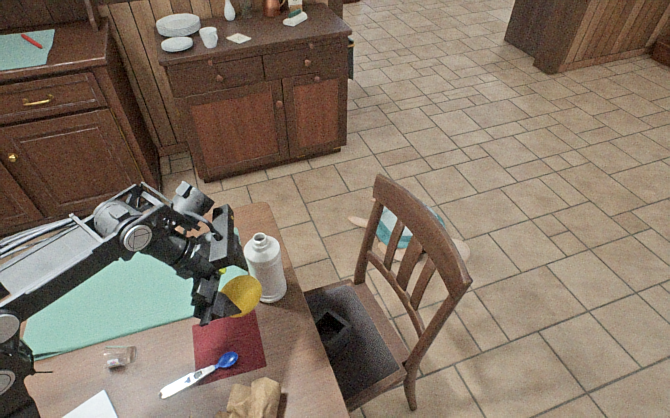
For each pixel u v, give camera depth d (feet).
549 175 8.037
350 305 4.266
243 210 4.015
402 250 6.436
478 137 8.985
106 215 1.836
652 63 11.400
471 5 14.945
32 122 5.728
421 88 10.571
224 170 7.717
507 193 7.684
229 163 7.674
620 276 6.301
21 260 1.675
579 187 7.774
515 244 6.795
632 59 11.604
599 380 5.173
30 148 5.959
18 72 5.207
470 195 7.668
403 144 8.833
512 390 5.100
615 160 8.343
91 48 5.636
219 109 6.844
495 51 12.115
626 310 5.877
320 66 6.920
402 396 5.073
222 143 7.321
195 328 3.107
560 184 7.843
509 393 5.075
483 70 11.252
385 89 10.556
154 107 7.870
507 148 8.685
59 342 2.996
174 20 6.706
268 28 6.708
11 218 6.620
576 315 5.840
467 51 12.138
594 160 8.354
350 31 6.617
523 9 11.658
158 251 2.079
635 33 11.078
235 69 6.440
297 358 2.930
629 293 6.082
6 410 1.725
